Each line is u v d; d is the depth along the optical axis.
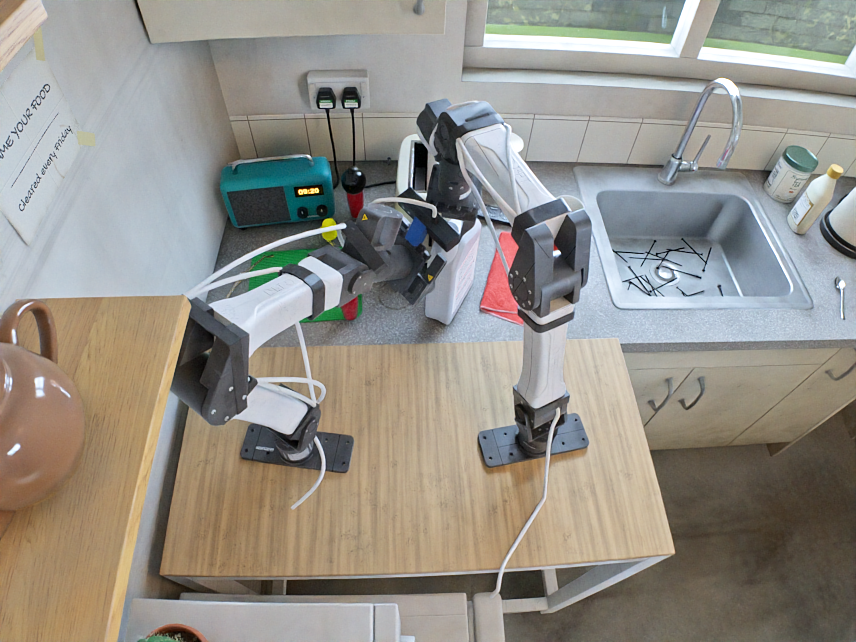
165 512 0.957
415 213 0.849
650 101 1.334
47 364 0.408
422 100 1.329
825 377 1.417
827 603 1.645
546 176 1.456
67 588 0.391
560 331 0.758
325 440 0.971
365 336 1.147
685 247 1.554
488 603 0.912
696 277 1.488
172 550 0.854
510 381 1.052
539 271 0.664
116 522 0.424
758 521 1.817
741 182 1.473
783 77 1.327
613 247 1.544
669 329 1.174
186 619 0.644
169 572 0.834
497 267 1.250
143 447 0.463
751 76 1.330
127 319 0.541
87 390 0.493
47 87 0.611
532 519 0.894
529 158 1.481
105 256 0.772
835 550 1.749
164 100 0.960
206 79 1.173
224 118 1.308
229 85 1.269
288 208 1.267
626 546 0.875
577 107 1.352
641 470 0.952
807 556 1.740
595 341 1.109
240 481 0.926
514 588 1.695
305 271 0.700
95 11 0.705
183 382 0.601
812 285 1.262
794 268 1.287
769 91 1.335
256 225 1.299
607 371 1.069
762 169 1.511
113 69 0.770
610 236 1.565
